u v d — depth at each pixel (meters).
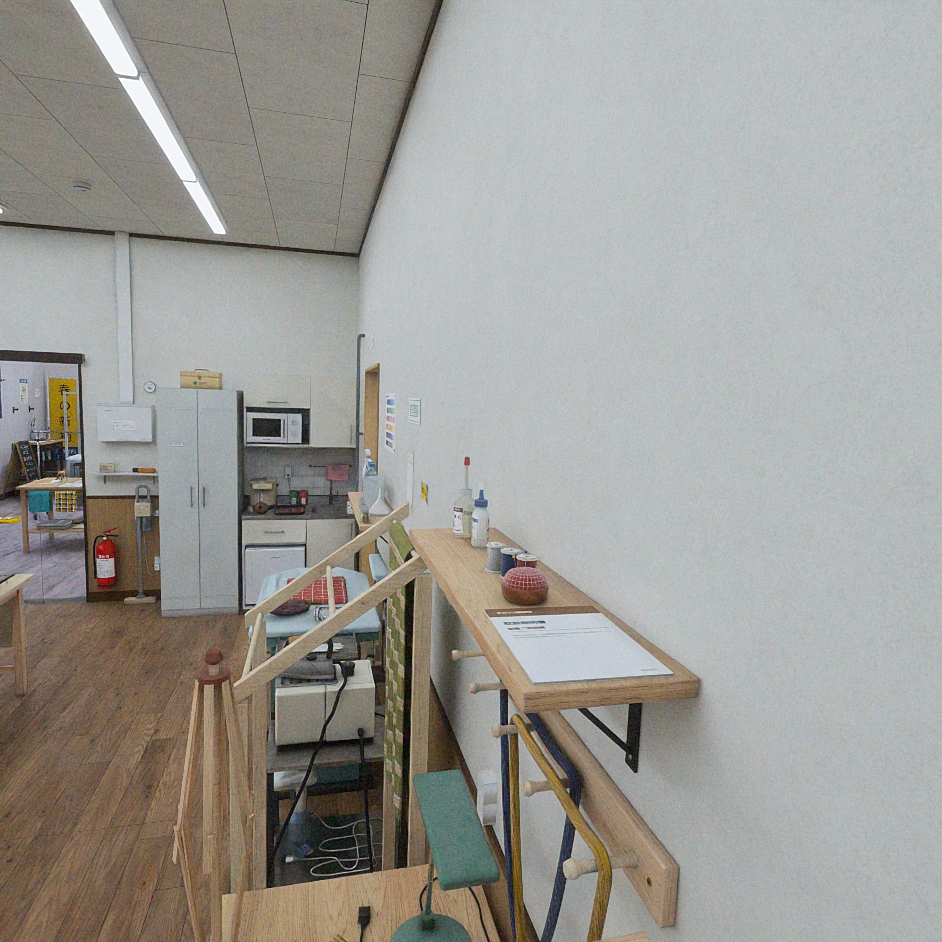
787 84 0.521
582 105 0.922
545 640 0.705
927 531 0.400
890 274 0.427
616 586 0.810
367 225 4.569
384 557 3.453
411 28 2.148
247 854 1.049
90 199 4.248
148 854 2.497
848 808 0.458
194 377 5.034
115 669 4.122
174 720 3.514
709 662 0.619
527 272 1.157
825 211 0.482
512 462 1.237
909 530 0.412
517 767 1.006
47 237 4.995
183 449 4.965
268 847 2.098
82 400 5.195
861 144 0.450
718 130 0.610
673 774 0.680
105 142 3.247
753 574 0.558
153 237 5.168
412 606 1.736
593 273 0.883
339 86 2.570
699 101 0.641
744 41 0.574
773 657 0.533
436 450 2.006
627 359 0.785
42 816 2.694
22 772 2.994
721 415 0.603
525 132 1.173
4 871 2.383
